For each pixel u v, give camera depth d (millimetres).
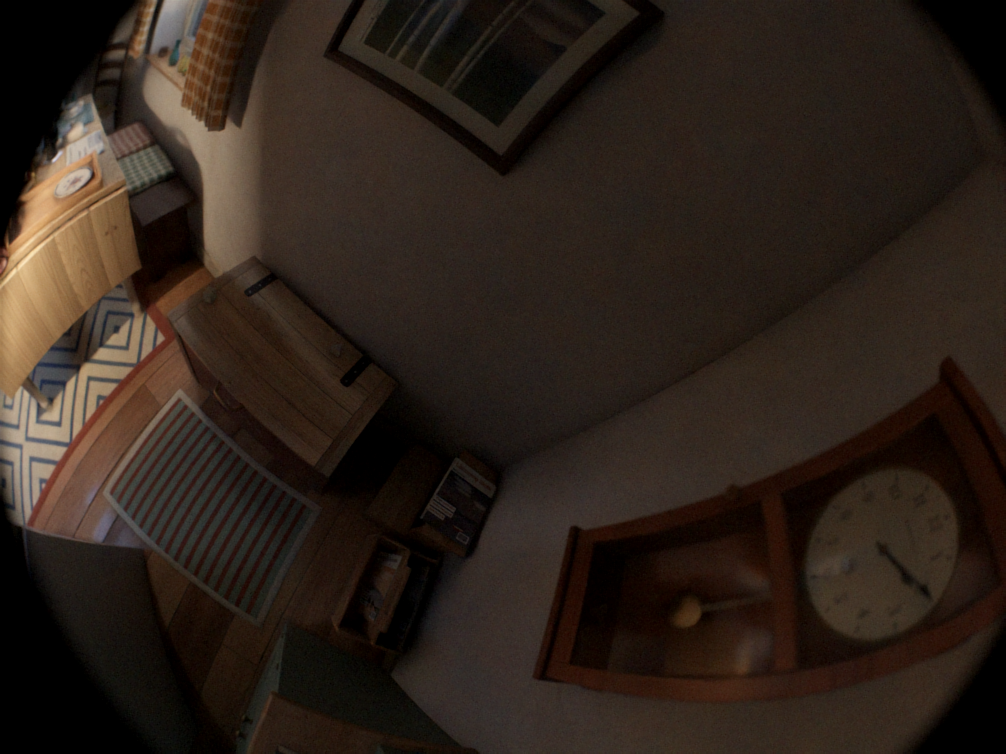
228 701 314
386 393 1021
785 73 262
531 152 526
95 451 359
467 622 737
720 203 486
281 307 869
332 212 710
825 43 168
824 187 371
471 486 1122
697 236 545
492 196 607
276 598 724
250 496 850
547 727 333
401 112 504
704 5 229
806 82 252
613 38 324
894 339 299
